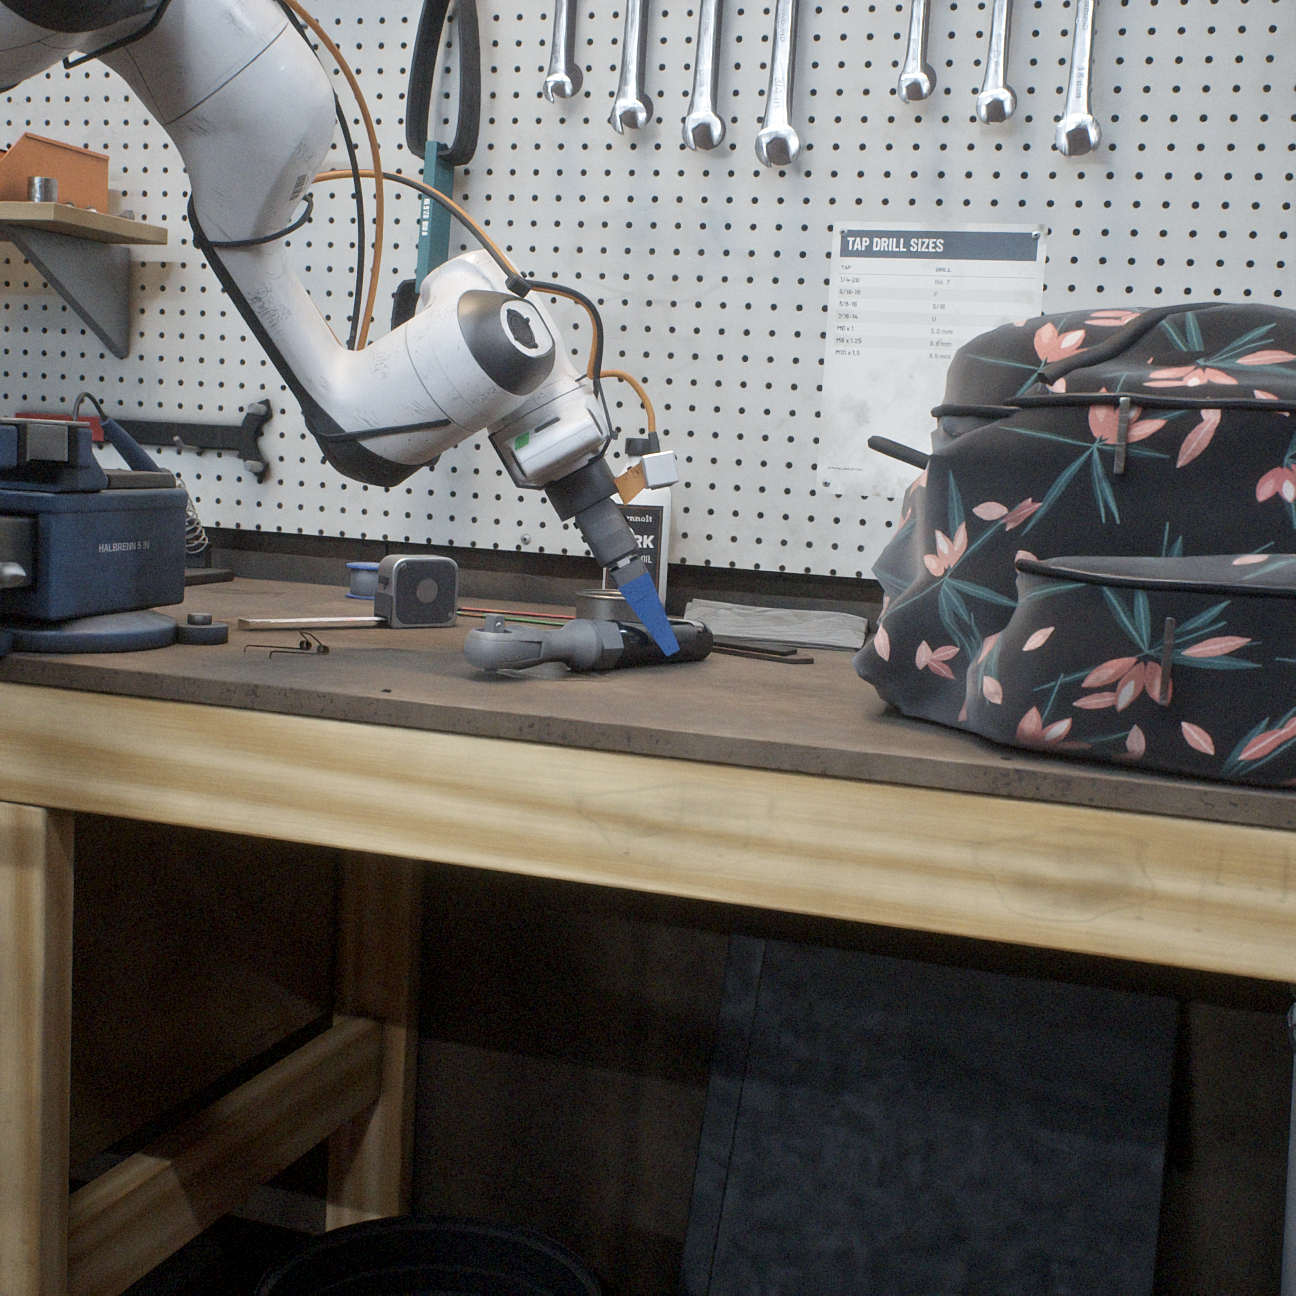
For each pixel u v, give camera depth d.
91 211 1.676
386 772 1.120
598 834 1.077
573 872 1.085
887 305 1.606
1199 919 0.967
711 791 1.051
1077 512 1.018
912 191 1.590
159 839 1.505
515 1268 1.607
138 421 1.865
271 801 1.149
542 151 1.699
